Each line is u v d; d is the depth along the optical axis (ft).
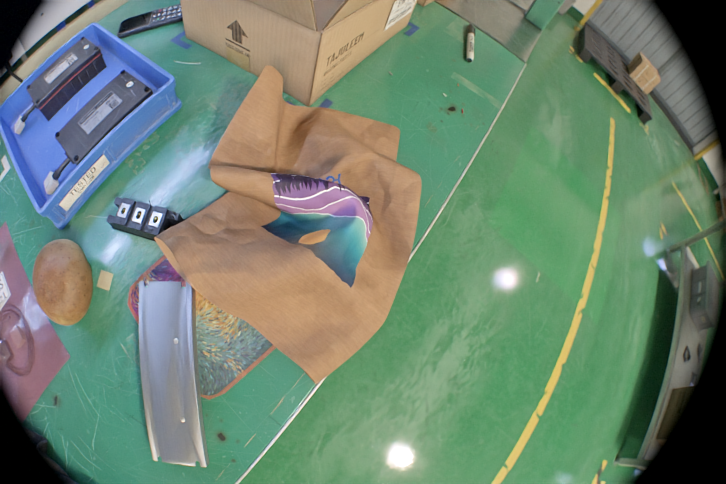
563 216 4.991
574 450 3.586
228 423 0.968
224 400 0.995
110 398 0.889
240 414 0.989
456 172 1.495
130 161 1.213
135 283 1.052
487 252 4.428
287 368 1.080
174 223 1.132
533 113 5.764
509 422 3.637
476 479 3.285
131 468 0.805
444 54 1.809
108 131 1.066
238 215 1.195
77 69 1.141
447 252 4.305
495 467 3.376
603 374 4.131
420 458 3.316
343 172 1.219
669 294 5.164
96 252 1.060
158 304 0.962
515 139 5.344
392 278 1.257
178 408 0.869
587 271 4.726
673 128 8.561
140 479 0.797
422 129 1.544
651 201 6.028
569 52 7.477
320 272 1.051
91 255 1.050
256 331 1.092
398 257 1.281
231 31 1.287
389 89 1.598
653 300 4.949
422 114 1.579
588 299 4.543
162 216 1.077
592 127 6.244
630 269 5.026
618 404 3.983
